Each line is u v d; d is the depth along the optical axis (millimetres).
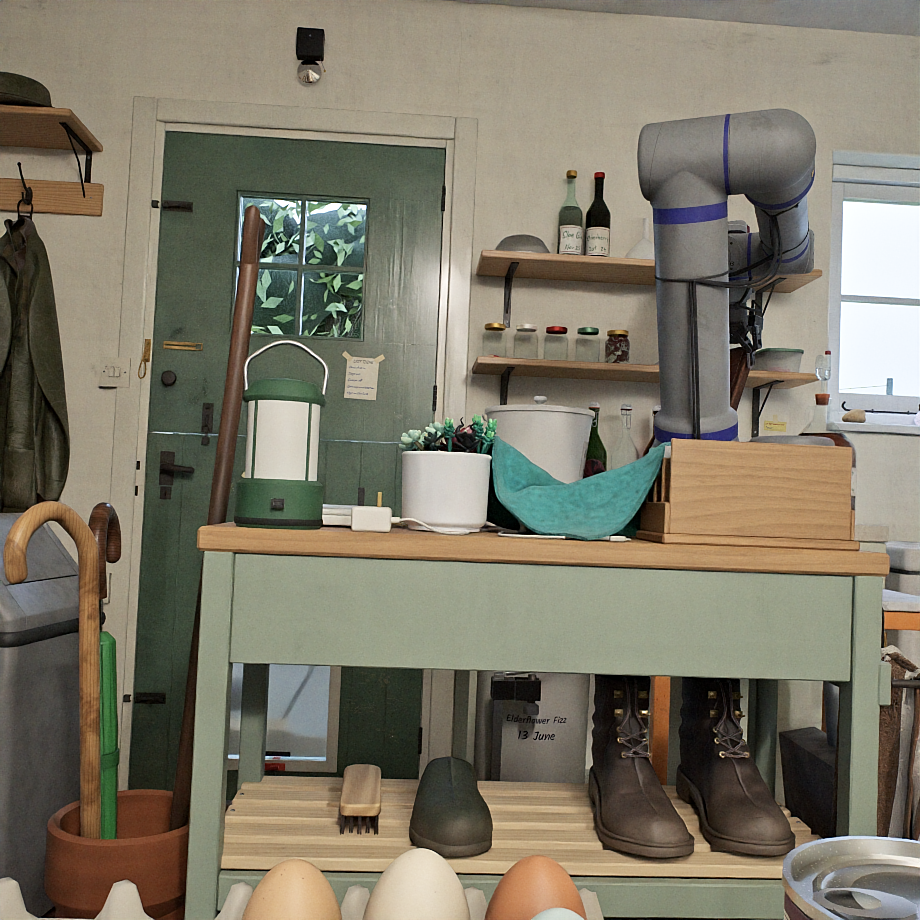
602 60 2760
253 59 2696
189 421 2644
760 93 2785
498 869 1044
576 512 1137
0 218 2635
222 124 2670
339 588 1029
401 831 1127
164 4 2687
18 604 1773
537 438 2169
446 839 1042
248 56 2696
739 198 2767
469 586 1037
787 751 1386
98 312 2641
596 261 2508
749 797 1141
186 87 2680
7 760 1729
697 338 1583
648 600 1049
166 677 2611
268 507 1030
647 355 2731
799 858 244
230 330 2665
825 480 1098
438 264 2705
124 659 2591
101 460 2623
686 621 1051
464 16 2740
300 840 1095
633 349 2730
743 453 1089
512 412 2187
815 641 1059
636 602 1048
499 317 2710
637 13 2764
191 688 1145
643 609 1048
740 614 1055
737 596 1055
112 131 2663
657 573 1051
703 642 1051
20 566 968
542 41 2750
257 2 2704
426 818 1070
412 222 2706
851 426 2728
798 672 1056
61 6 2668
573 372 2580
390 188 2706
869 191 2927
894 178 2903
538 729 2298
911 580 2130
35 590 1855
